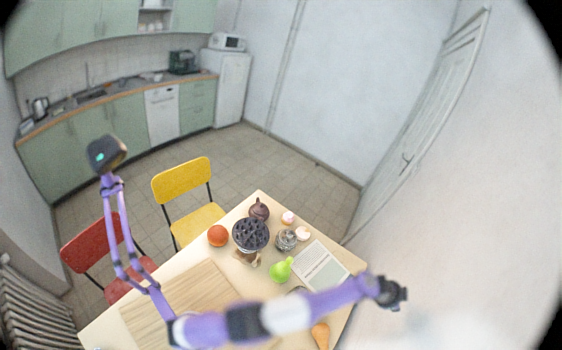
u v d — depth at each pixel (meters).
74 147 1.044
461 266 0.260
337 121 2.263
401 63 1.441
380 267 0.701
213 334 0.200
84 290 0.753
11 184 0.336
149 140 1.845
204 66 2.220
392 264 0.618
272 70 2.406
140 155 1.895
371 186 2.124
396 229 0.785
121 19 0.868
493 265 0.161
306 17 1.726
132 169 1.765
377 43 1.476
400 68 1.478
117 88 1.301
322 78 2.083
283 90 2.481
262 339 0.169
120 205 0.359
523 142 0.144
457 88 0.596
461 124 0.528
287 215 0.833
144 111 1.584
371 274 0.262
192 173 0.974
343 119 2.202
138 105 1.481
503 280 0.115
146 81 1.541
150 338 0.356
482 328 0.100
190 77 1.836
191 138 2.468
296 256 0.737
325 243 0.823
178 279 0.537
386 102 1.775
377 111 1.893
